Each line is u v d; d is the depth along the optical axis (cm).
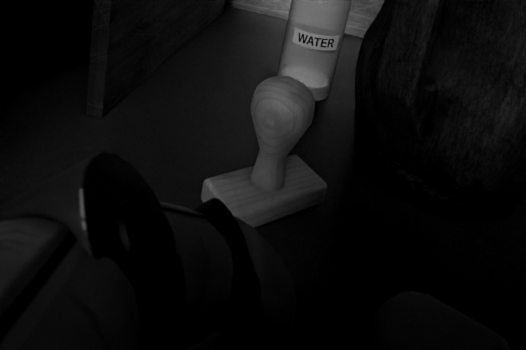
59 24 43.5
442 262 23.8
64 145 27.3
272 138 22.6
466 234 26.0
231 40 46.9
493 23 23.6
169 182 25.9
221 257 6.1
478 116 24.0
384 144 27.9
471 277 23.1
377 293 21.3
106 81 29.8
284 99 22.0
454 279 22.8
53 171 25.2
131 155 27.5
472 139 24.4
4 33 39.8
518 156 24.6
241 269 6.9
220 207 7.5
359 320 19.9
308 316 19.6
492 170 25.0
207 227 6.4
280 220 24.5
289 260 22.2
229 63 41.8
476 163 24.9
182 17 41.2
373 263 22.9
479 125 24.1
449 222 26.7
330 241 23.8
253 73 40.7
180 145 29.2
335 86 41.0
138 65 34.1
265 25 52.9
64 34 41.6
